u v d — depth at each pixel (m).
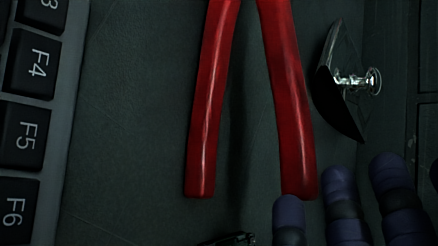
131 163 0.197
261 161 0.290
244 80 0.276
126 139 0.195
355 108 0.361
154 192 0.208
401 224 0.121
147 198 0.204
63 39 0.150
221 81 0.227
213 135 0.224
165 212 0.214
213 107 0.223
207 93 0.222
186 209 0.227
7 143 0.128
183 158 0.226
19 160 0.131
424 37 0.426
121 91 0.194
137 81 0.202
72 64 0.152
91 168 0.179
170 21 0.221
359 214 0.143
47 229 0.143
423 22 0.430
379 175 0.137
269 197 0.297
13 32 0.136
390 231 0.123
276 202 0.161
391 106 0.431
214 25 0.227
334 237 0.137
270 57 0.199
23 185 0.131
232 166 0.262
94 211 0.180
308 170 0.179
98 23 0.185
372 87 0.338
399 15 0.449
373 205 0.419
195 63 0.237
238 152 0.268
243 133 0.273
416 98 0.417
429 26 0.425
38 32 0.143
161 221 0.211
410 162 0.406
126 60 0.197
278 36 0.198
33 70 0.135
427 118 0.405
